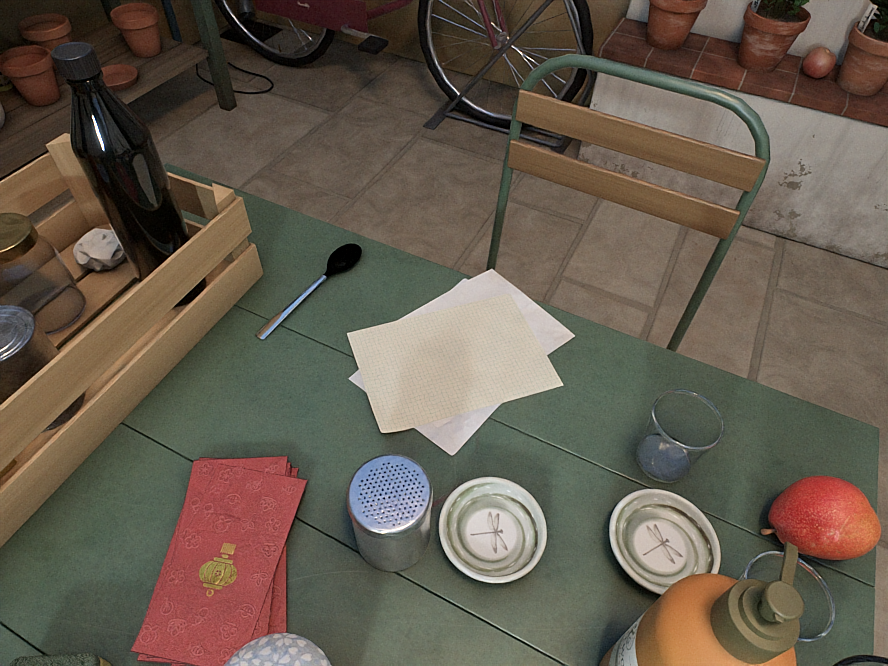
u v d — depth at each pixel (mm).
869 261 1915
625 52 1820
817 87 1708
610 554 540
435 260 1881
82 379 548
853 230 1872
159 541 537
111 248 728
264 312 719
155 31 2144
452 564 530
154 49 2177
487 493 562
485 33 2513
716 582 359
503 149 2298
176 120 2368
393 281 759
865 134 1678
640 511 556
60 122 1892
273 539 529
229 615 488
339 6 2269
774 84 1713
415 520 463
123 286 732
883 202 1777
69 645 480
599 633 497
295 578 519
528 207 2073
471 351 686
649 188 886
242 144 2270
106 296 720
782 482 591
